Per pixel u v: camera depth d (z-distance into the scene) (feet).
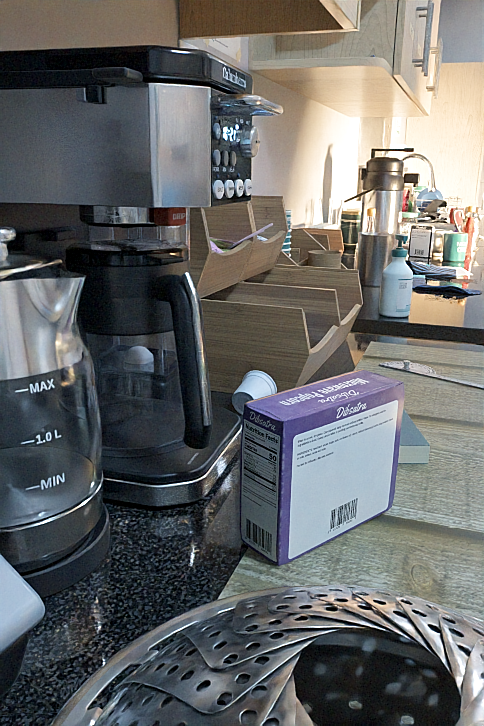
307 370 2.882
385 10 4.971
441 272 6.343
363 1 5.004
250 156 1.898
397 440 1.834
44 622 1.415
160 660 0.882
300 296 3.249
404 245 8.320
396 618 0.831
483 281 5.989
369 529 1.797
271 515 1.594
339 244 6.281
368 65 4.582
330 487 1.671
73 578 1.532
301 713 0.685
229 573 1.597
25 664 1.294
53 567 1.487
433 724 0.943
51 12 2.605
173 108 1.550
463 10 16.883
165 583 1.554
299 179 6.685
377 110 7.874
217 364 2.862
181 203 1.626
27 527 1.427
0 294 1.313
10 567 1.177
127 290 1.834
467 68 15.352
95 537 1.625
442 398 2.851
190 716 0.722
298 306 3.268
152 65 1.504
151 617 1.436
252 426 1.588
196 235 2.743
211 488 2.021
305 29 3.479
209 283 2.938
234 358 2.822
